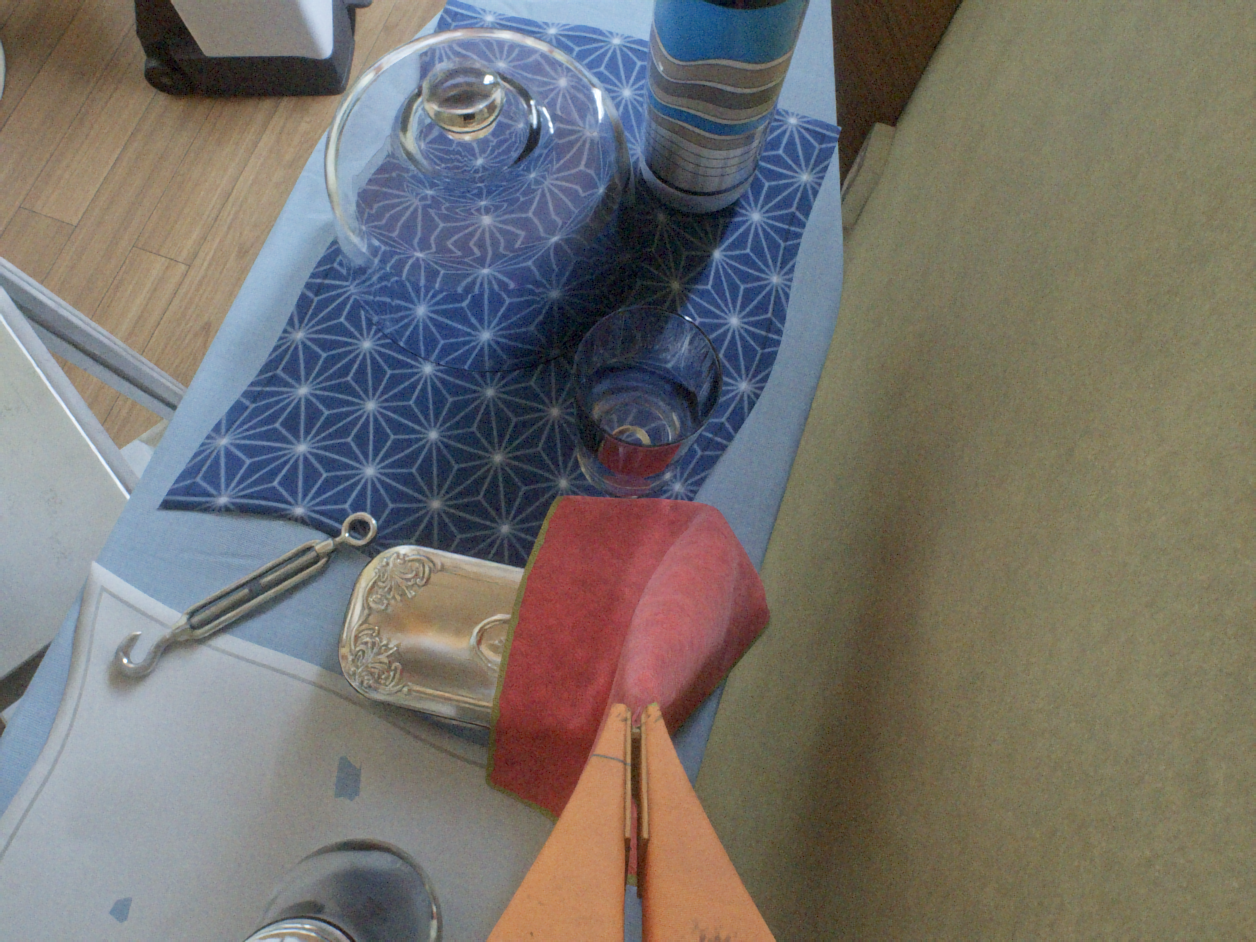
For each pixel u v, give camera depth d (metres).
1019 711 0.245
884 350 0.611
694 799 0.171
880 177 0.975
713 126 0.393
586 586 0.386
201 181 1.366
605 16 0.516
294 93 1.405
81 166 1.371
